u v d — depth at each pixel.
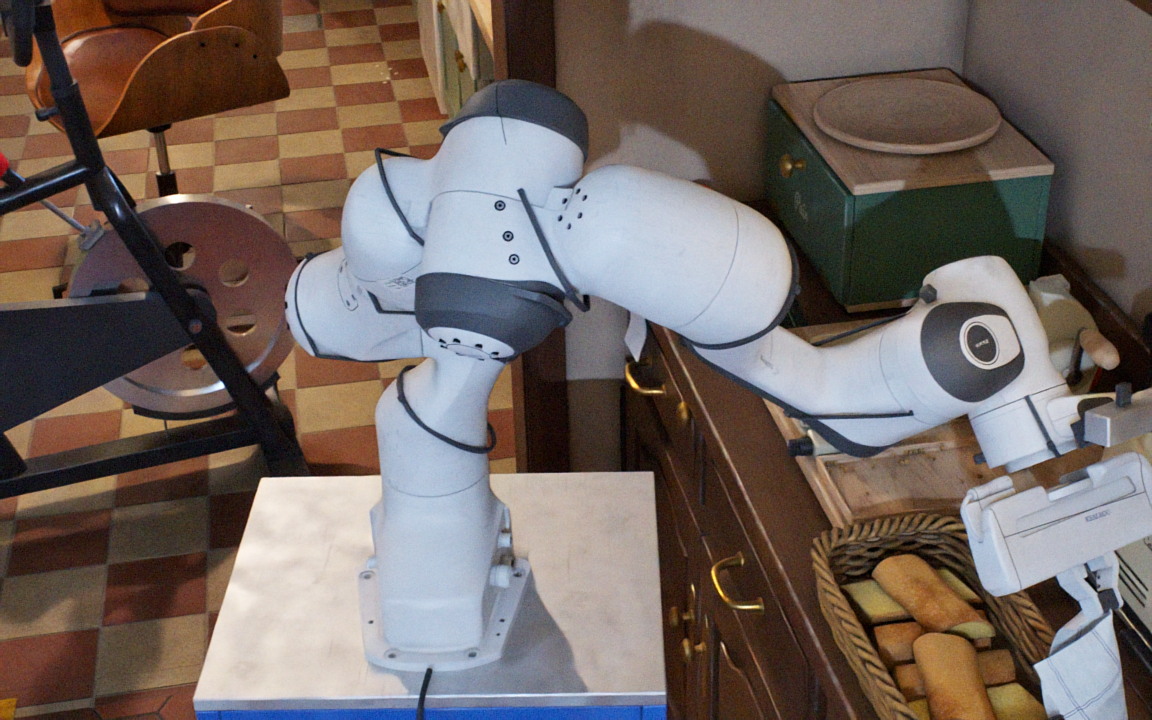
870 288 2.183
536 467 2.708
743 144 2.494
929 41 2.464
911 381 1.329
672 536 2.406
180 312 3.243
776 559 1.748
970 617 1.570
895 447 1.850
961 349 1.313
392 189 1.273
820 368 1.398
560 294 1.214
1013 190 2.147
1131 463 1.414
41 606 3.154
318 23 6.136
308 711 1.584
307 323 1.516
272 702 1.577
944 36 2.464
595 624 1.655
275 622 1.674
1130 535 1.398
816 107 2.281
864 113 2.262
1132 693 1.549
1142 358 1.999
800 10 2.402
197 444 3.452
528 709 1.578
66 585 3.208
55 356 3.223
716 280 1.194
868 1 2.414
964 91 2.322
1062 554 1.361
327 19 6.175
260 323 3.402
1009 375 1.343
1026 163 2.136
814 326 2.125
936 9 2.440
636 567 1.734
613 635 1.639
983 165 2.135
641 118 2.442
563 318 1.221
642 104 2.431
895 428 1.373
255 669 1.612
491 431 1.667
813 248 2.275
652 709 1.574
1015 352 1.346
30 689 2.947
